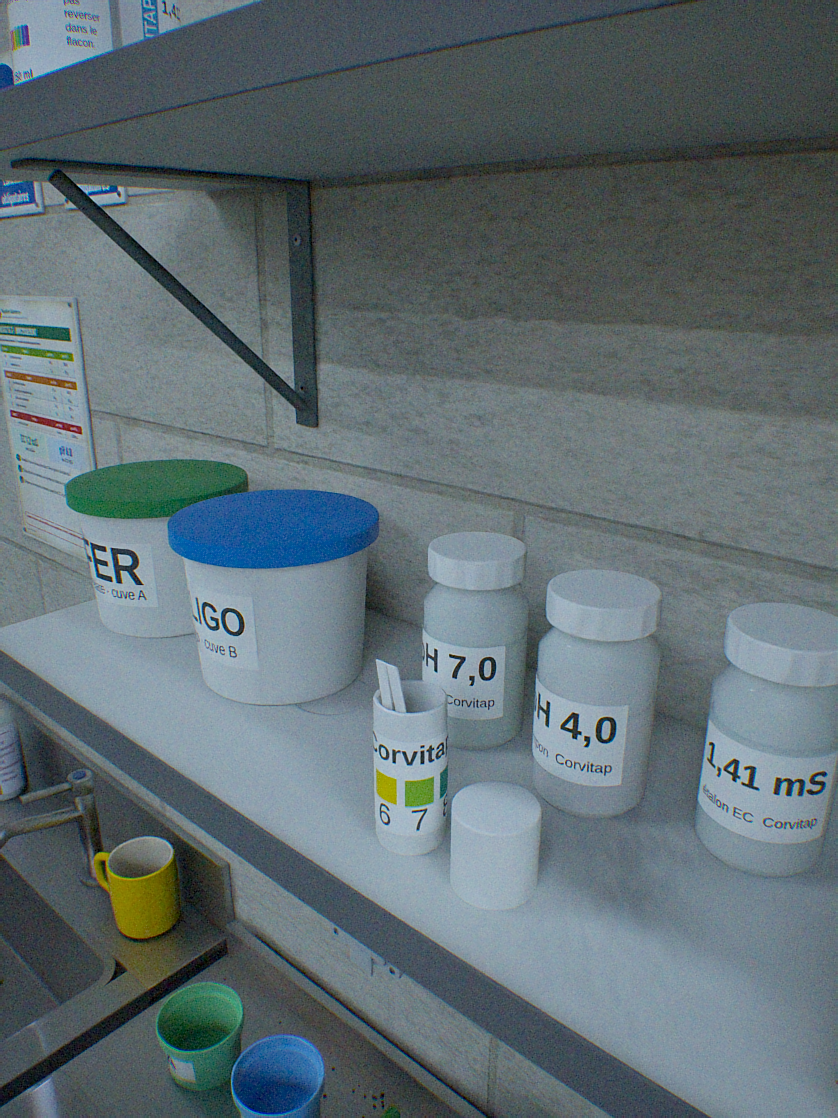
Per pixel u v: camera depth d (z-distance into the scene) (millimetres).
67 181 481
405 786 377
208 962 970
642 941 339
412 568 632
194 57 296
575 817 418
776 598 451
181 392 779
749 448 440
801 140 386
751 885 370
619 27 211
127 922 953
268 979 896
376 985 809
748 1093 273
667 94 293
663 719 509
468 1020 725
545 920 351
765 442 434
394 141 413
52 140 394
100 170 487
